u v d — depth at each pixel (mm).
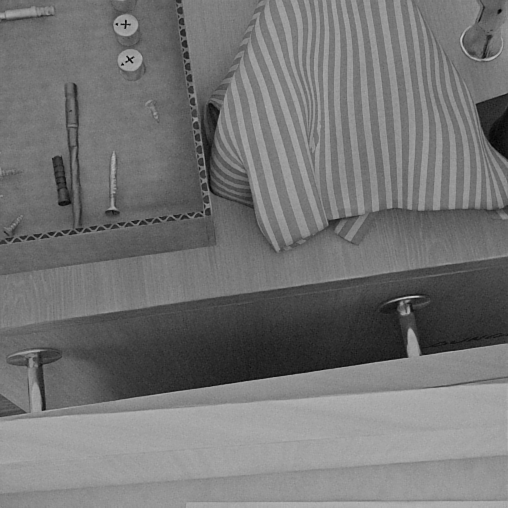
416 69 497
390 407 320
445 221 525
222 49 562
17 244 477
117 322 529
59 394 684
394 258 518
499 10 516
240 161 488
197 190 528
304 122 481
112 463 334
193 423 319
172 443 316
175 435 317
